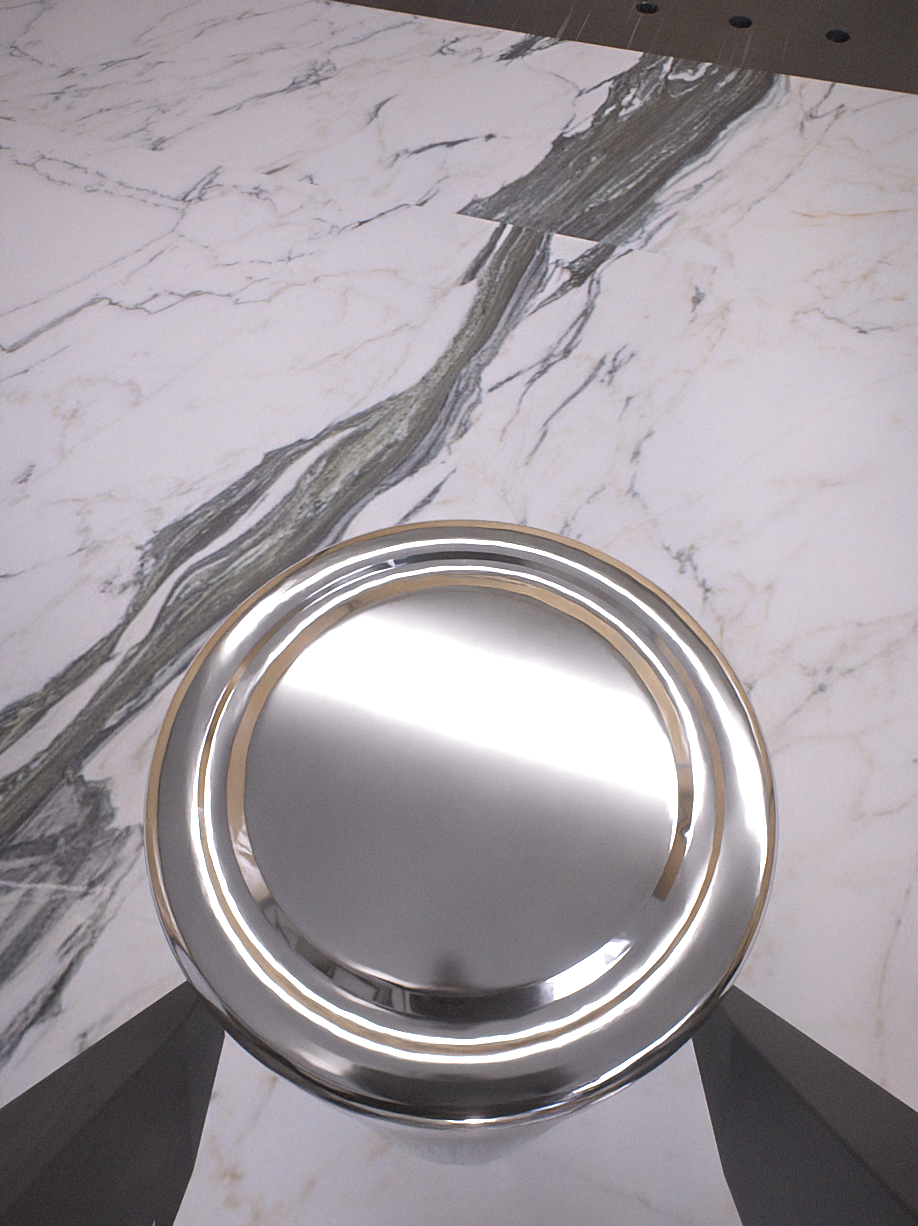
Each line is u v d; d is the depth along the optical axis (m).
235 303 0.388
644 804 0.095
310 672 0.104
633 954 0.089
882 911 0.256
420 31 0.498
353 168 0.436
